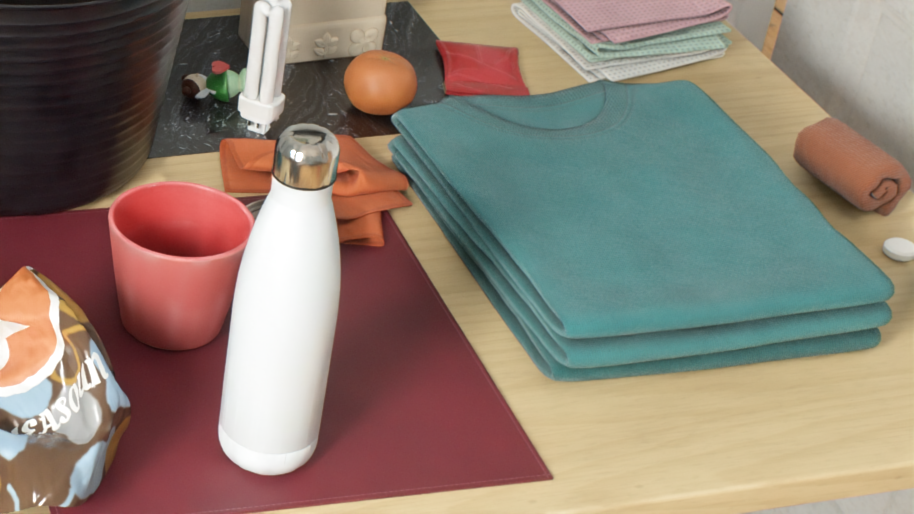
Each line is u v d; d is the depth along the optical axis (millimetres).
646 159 1706
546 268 1560
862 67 2118
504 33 2000
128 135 1682
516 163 1695
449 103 1779
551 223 1620
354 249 1679
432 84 1911
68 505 1361
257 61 1780
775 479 1468
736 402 1539
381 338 1581
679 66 1961
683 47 1932
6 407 1425
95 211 1708
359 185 1719
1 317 1426
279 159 1313
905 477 1497
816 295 1549
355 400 1517
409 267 1661
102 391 1381
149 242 1589
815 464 1484
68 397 1407
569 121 1771
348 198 1729
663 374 1563
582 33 1916
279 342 1366
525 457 1472
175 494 1422
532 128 1749
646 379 1557
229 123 1837
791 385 1559
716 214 1643
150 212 1577
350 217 1695
